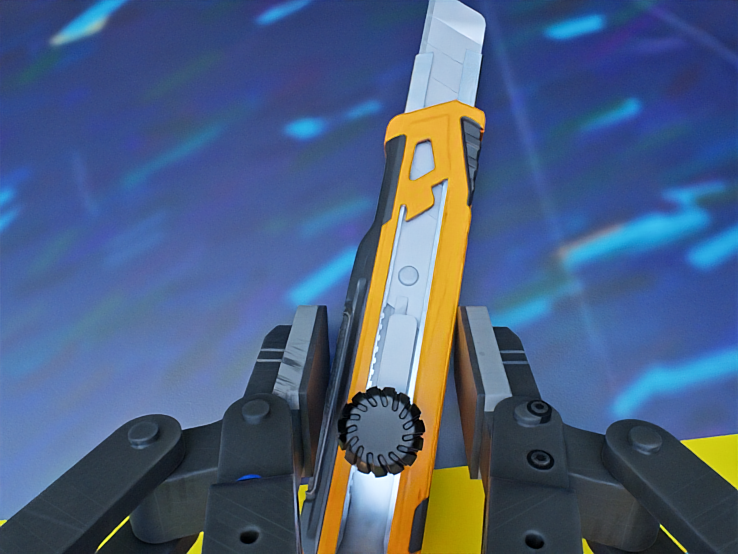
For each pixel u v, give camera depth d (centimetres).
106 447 9.7
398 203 15.4
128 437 9.7
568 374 15.2
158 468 9.4
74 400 15.7
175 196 17.5
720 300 15.5
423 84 16.7
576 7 18.7
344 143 17.7
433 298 14.5
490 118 17.7
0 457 15.4
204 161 17.8
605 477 9.6
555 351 15.4
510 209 16.7
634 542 9.8
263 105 18.3
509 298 15.9
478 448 11.6
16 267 17.0
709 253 15.9
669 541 10.2
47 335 16.3
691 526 8.1
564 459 9.3
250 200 17.3
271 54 18.9
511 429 10.0
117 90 18.8
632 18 18.5
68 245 17.2
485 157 17.3
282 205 17.2
